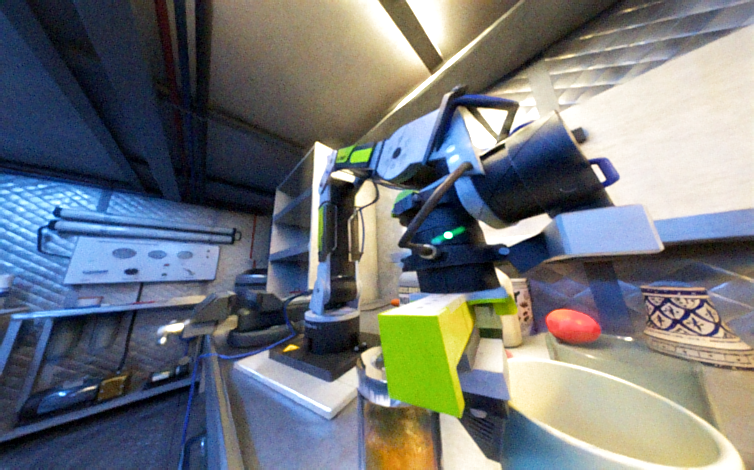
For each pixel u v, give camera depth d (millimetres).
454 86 656
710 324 259
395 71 692
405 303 460
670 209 357
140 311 1380
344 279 313
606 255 72
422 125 129
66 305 1185
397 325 59
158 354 1399
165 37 527
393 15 511
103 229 1275
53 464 803
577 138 456
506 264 539
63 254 1213
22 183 1164
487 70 606
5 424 924
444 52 636
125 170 1185
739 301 308
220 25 554
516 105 88
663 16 403
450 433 156
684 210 346
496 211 101
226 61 647
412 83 738
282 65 663
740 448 138
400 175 149
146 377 1236
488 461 133
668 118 372
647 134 388
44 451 865
